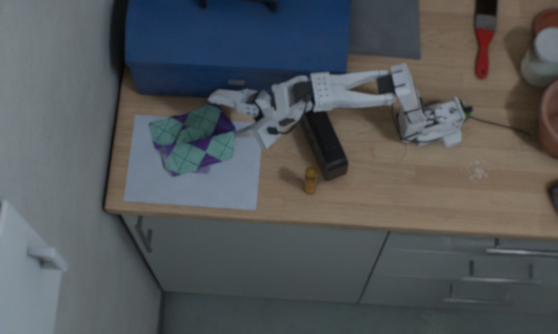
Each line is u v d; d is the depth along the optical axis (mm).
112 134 1632
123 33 1671
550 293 2085
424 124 1493
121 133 1612
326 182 1578
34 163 1152
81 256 1445
